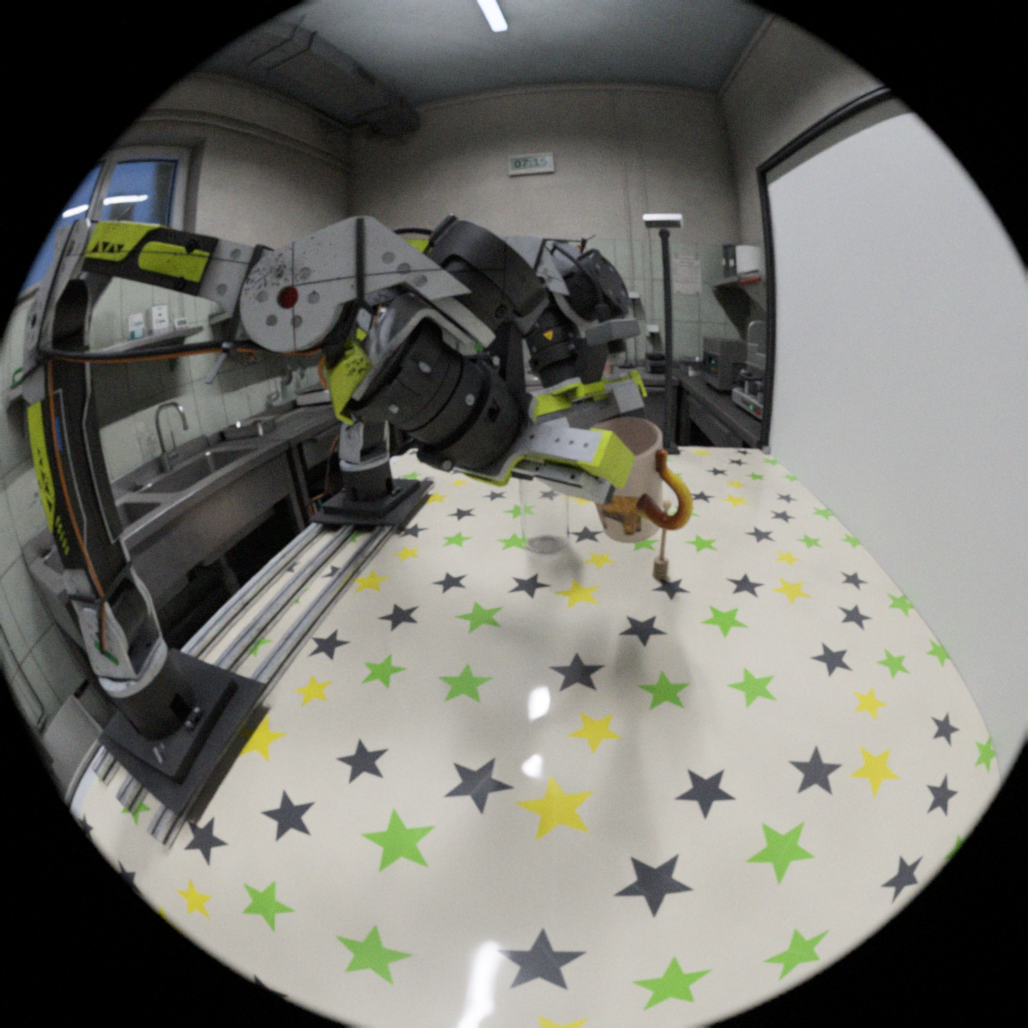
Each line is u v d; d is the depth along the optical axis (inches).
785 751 10.83
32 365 4.34
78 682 30.89
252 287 6.14
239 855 7.41
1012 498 8.12
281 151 65.67
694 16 33.07
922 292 12.53
